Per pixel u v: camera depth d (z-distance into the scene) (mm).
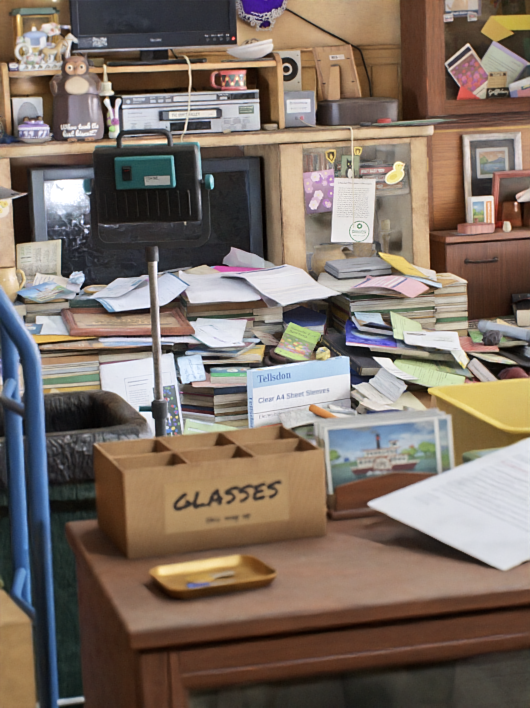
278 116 5671
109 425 2961
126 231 5583
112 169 4195
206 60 5619
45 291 5299
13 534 2593
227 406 5116
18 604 2430
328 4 6036
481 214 5901
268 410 4922
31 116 5525
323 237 6118
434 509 2077
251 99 5560
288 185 5559
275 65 5646
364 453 2208
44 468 2304
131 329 5110
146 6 5613
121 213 4230
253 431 2241
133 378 5099
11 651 1898
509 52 5879
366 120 5762
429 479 2152
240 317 5399
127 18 5605
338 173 5967
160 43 5637
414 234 5683
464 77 5872
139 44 5622
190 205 4210
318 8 6030
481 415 2875
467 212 5957
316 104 6069
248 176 5651
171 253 5627
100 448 2186
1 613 1930
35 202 5496
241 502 2076
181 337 5151
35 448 2293
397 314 5452
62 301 5350
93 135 5398
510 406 3162
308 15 6025
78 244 5557
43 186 5496
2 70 5446
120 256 5590
